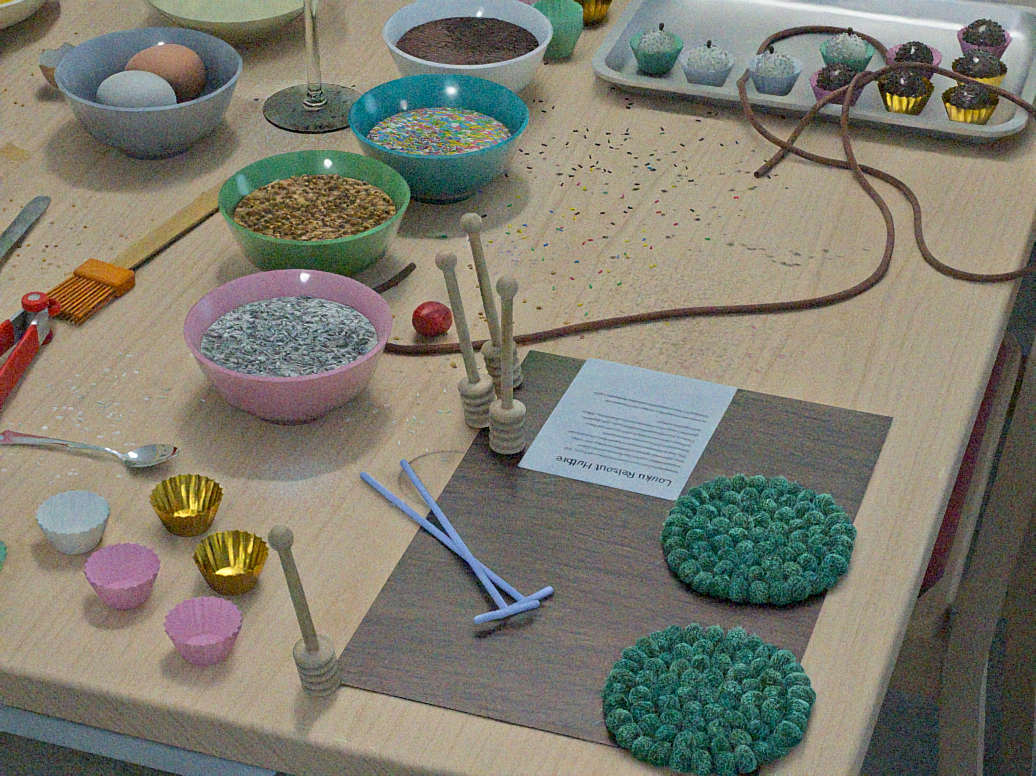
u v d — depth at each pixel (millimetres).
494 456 1370
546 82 1755
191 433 1391
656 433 1388
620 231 1580
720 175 1642
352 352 1391
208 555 1281
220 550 1286
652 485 1347
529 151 1669
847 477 1355
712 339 1474
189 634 1239
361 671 1218
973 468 1858
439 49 1708
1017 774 2247
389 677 1214
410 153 1555
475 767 1162
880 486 1350
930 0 1826
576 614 1255
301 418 1374
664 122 1704
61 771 2253
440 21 1748
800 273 1537
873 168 1638
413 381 1435
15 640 1239
